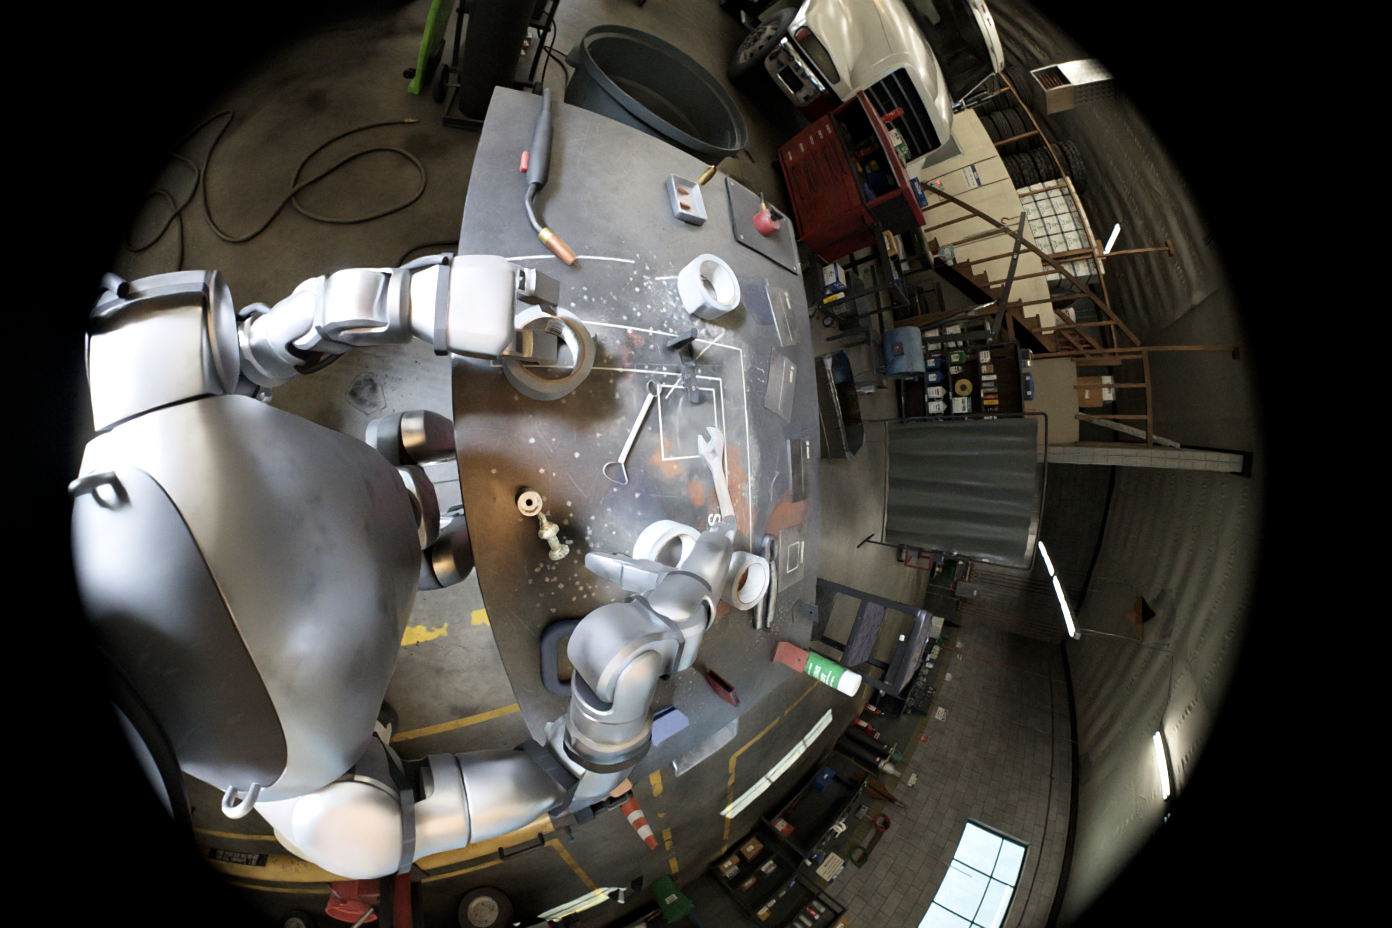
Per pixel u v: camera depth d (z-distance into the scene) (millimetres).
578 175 326
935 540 2447
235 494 51
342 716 75
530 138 273
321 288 107
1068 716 2184
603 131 331
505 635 330
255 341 97
